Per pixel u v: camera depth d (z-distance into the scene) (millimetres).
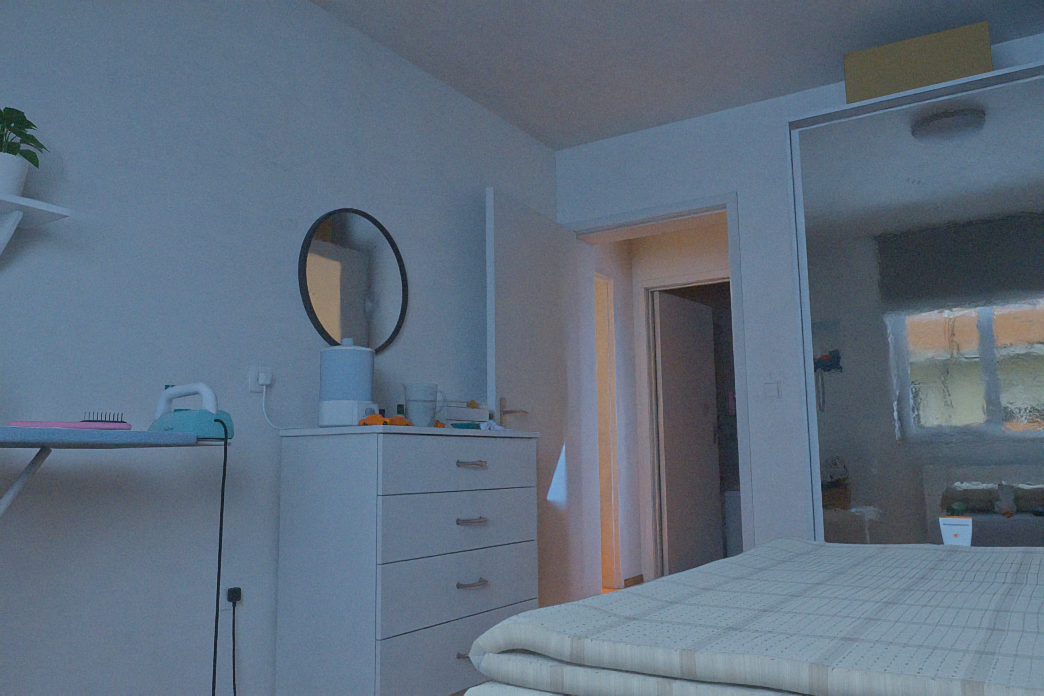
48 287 2107
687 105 3918
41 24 2148
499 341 3539
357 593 2439
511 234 3711
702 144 4015
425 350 3381
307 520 2583
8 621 1956
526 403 3710
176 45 2495
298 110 2898
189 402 2428
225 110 2630
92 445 1719
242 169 2668
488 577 2846
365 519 2454
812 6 3069
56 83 2170
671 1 3026
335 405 2607
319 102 2989
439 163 3573
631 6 3057
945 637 728
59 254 2139
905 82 3062
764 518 3653
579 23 3172
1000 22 3191
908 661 641
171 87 2468
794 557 1339
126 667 2193
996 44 3360
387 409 3156
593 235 4364
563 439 4016
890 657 657
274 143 2792
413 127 3442
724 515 6741
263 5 2802
